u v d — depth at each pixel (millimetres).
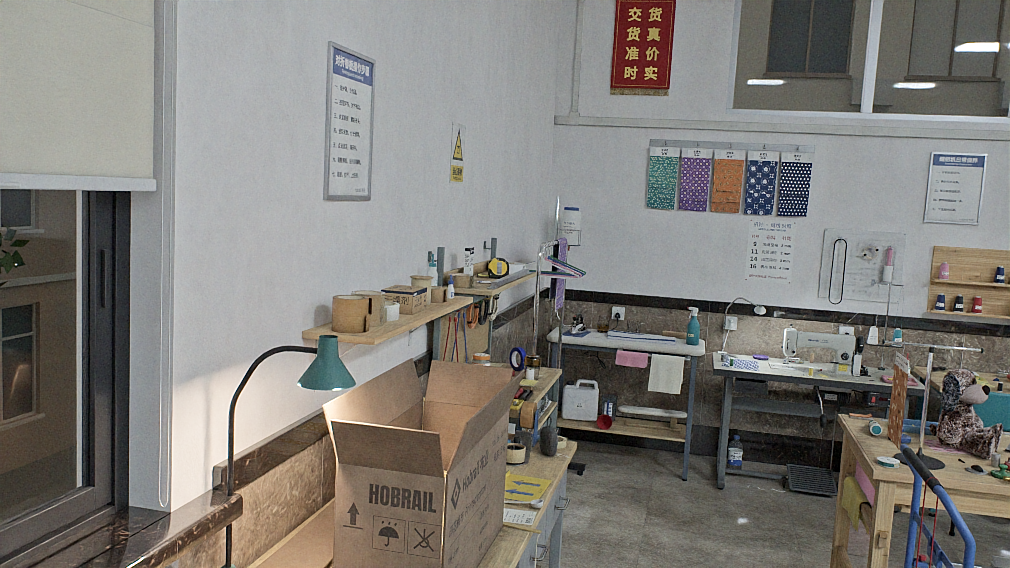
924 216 5315
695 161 5593
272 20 2040
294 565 2038
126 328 1762
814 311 5507
